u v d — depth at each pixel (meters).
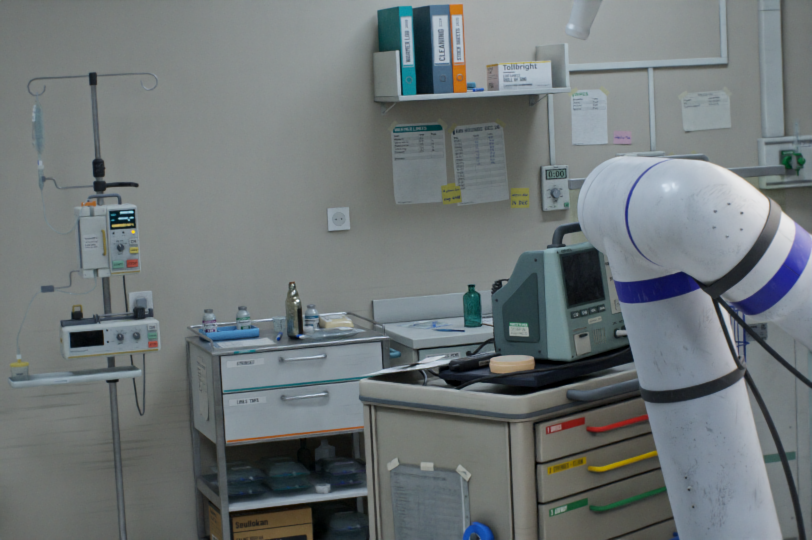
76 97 6.461
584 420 3.936
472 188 6.944
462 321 6.818
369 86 6.790
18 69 6.391
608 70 7.080
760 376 5.507
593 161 7.090
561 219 7.068
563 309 3.999
